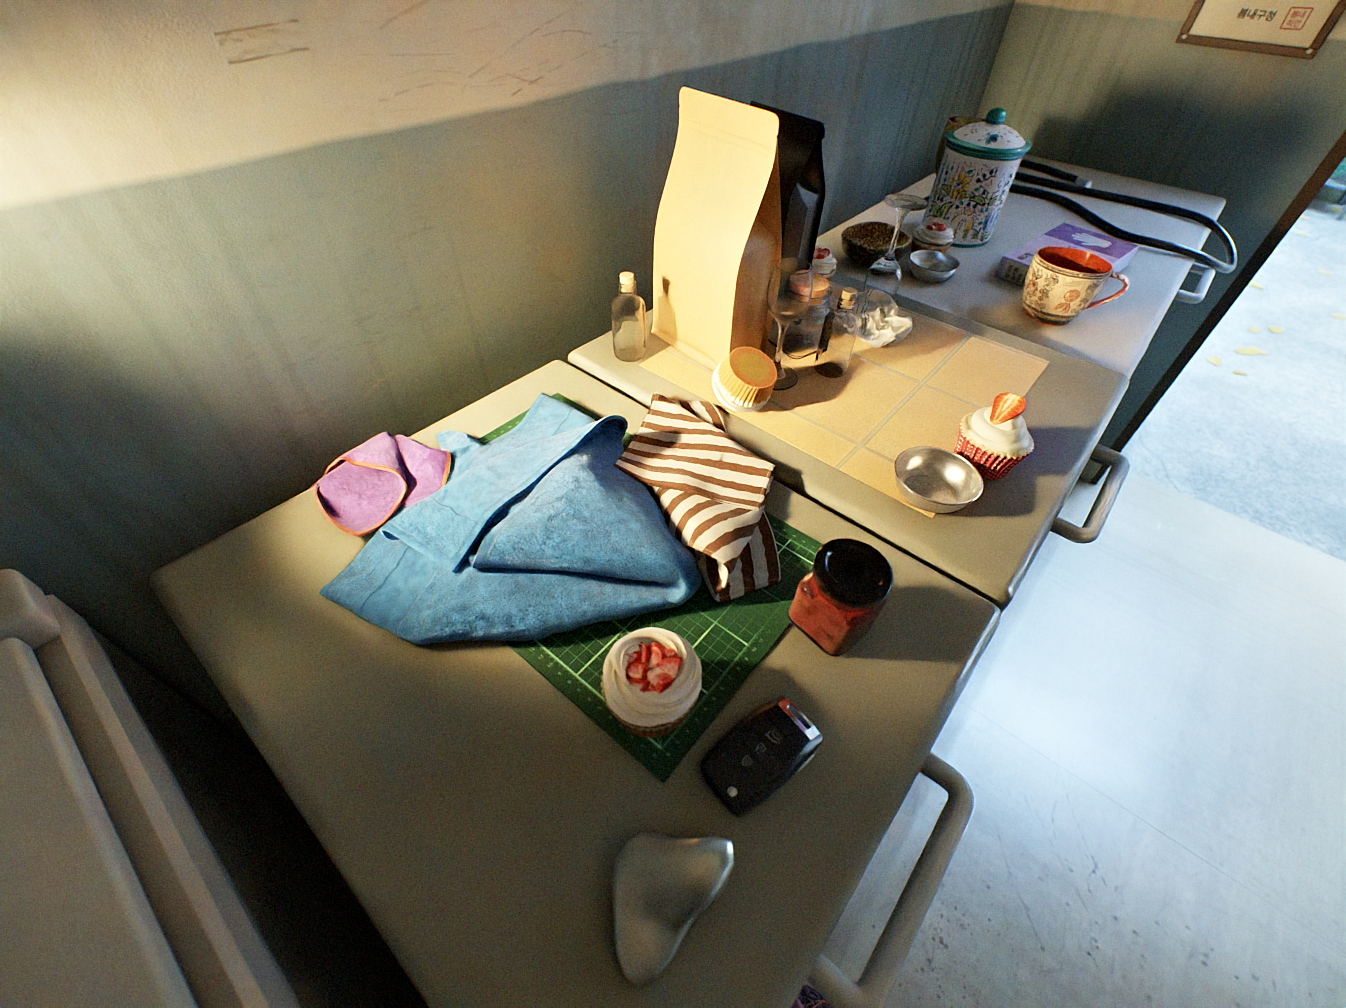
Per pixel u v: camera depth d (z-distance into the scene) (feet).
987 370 2.344
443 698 1.328
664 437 1.942
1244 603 5.123
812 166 2.205
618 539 1.475
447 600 1.419
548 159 2.110
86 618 1.688
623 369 2.275
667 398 2.071
